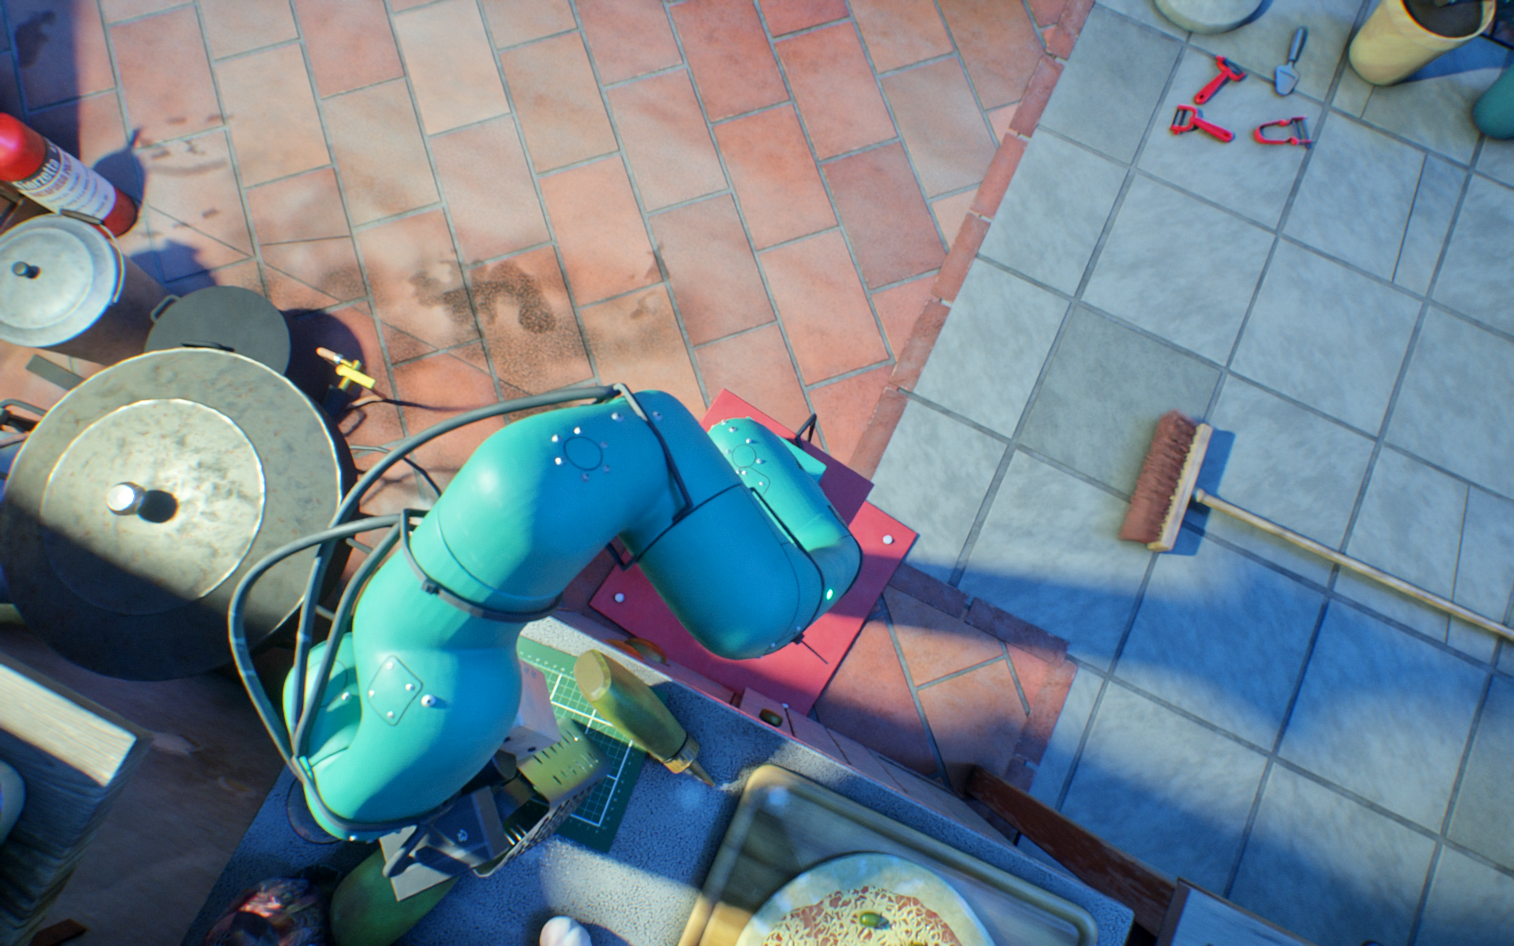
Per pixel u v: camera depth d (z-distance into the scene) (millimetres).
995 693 1696
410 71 1932
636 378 1804
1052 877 822
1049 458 1802
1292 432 1829
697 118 1933
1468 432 1843
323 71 1924
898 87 1967
